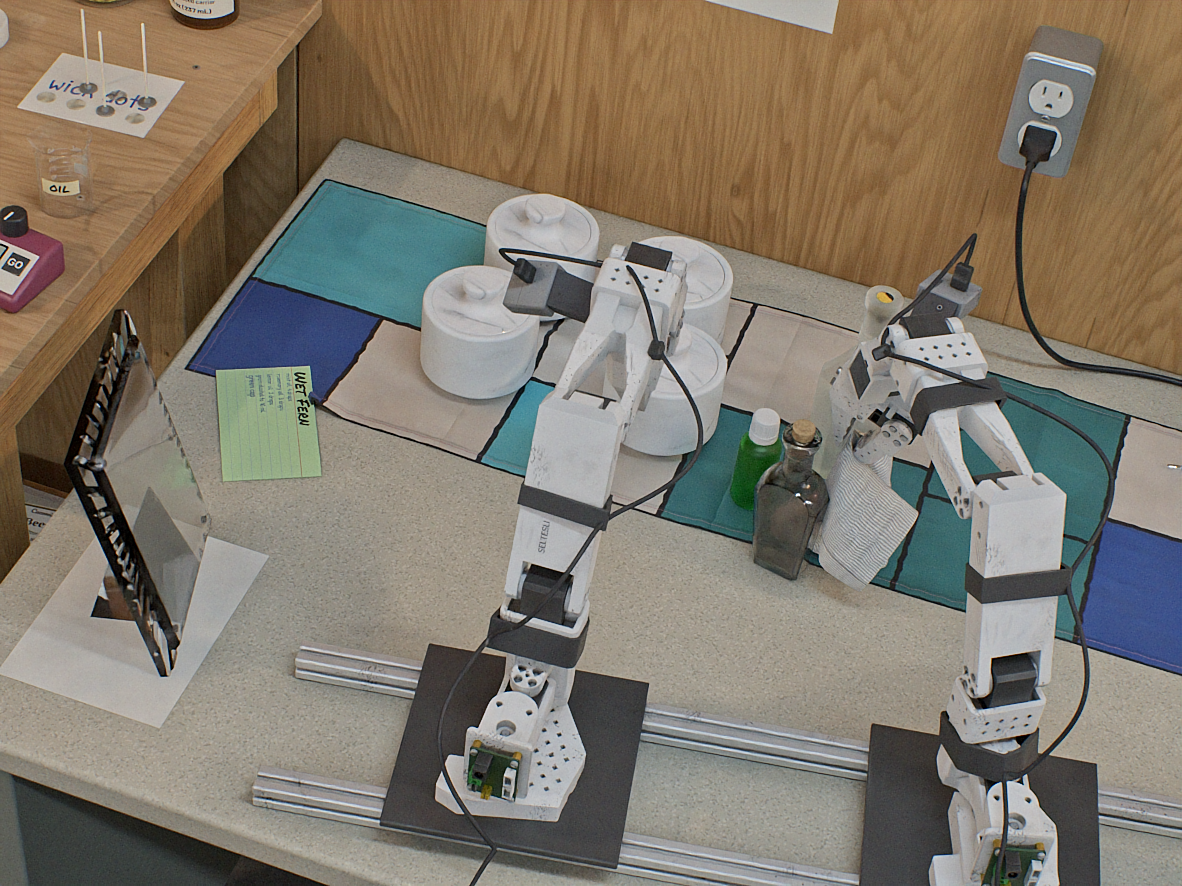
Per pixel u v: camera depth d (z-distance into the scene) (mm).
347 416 1718
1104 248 1802
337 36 1927
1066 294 1844
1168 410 1817
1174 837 1488
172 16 1860
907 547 1669
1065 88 1662
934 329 1424
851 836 1463
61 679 1499
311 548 1612
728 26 1787
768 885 1407
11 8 1846
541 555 1374
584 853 1401
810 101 1806
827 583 1634
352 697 1512
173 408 1708
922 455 1747
